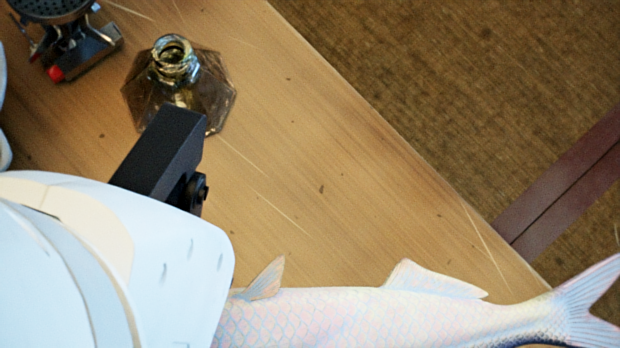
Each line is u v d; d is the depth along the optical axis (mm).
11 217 241
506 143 1457
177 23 728
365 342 445
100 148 707
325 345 442
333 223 702
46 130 709
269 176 707
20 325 208
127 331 275
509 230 1429
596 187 1446
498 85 1474
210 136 712
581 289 466
